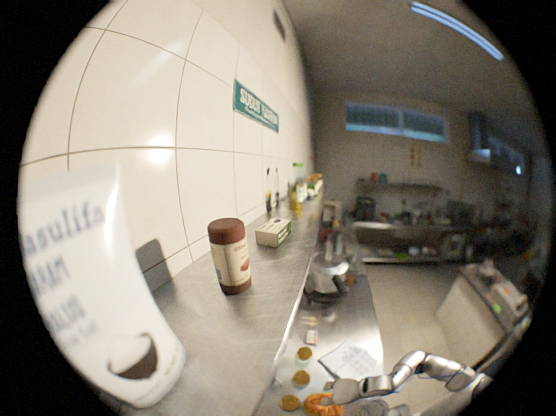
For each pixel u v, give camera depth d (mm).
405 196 2332
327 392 297
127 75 99
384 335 1059
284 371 408
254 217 588
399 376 165
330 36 965
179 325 141
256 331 156
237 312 184
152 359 54
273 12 458
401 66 1150
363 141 2343
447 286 1379
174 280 228
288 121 938
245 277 222
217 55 268
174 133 229
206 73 259
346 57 1295
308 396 276
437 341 710
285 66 784
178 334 127
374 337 518
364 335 544
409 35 591
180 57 177
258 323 168
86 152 81
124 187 151
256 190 591
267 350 130
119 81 91
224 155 388
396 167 2275
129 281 69
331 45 1114
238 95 395
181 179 263
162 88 173
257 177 591
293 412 221
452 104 1424
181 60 183
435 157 1981
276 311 190
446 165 1928
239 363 109
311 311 746
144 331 62
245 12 282
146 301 80
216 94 312
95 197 53
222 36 252
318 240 1623
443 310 940
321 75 1816
